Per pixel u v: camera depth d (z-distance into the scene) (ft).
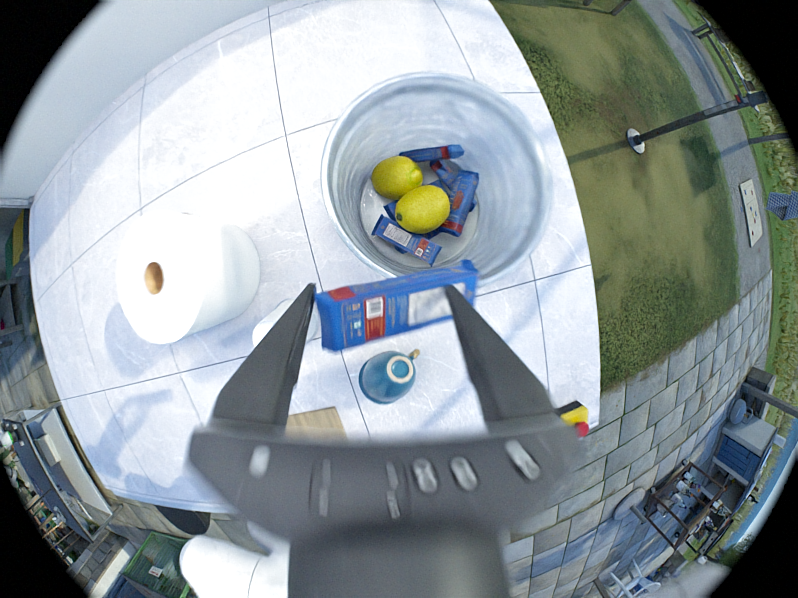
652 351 4.881
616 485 5.464
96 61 0.757
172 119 1.530
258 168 1.653
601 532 5.833
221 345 1.811
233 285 1.399
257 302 1.781
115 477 1.994
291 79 1.559
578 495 5.378
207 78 1.495
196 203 1.659
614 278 4.586
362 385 1.726
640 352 4.854
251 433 0.279
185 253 1.074
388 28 1.516
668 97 3.972
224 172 1.640
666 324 4.812
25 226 2.226
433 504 0.233
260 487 0.229
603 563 6.354
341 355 1.853
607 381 4.899
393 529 0.212
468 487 0.247
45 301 1.636
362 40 1.529
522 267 1.818
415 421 1.943
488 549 0.173
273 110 1.592
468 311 0.523
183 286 1.094
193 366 1.825
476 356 0.425
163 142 1.556
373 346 1.852
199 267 1.087
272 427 0.311
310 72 1.558
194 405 1.871
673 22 3.259
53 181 1.427
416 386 1.904
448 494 0.242
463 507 0.230
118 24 0.589
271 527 0.199
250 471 0.241
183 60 1.427
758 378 4.820
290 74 1.551
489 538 0.184
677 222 4.477
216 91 1.526
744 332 5.167
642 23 3.497
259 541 1.142
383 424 1.937
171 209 1.650
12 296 3.785
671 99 3.978
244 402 0.321
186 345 1.800
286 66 1.536
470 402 1.940
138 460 1.949
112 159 1.519
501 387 0.370
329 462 0.263
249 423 0.306
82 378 1.796
